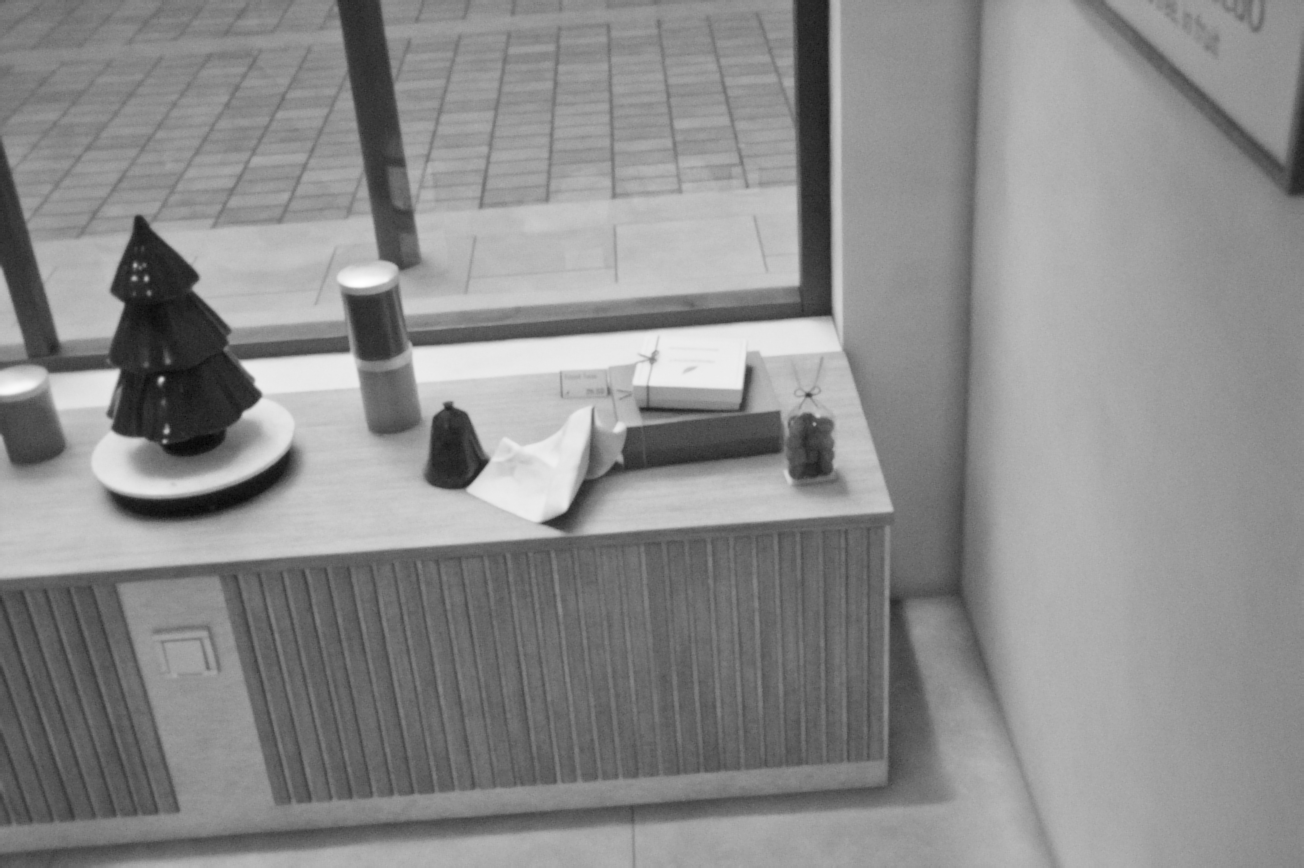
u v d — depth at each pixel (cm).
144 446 240.8
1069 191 195.0
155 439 228.2
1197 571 158.2
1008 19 220.0
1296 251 128.5
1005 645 253.0
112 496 238.6
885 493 225.0
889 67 240.7
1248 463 142.3
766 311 275.2
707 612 229.0
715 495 227.6
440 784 243.5
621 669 233.7
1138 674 181.2
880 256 256.1
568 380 255.9
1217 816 158.0
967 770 249.8
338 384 265.8
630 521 223.1
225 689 234.0
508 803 246.9
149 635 228.7
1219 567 151.9
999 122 229.9
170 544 226.0
